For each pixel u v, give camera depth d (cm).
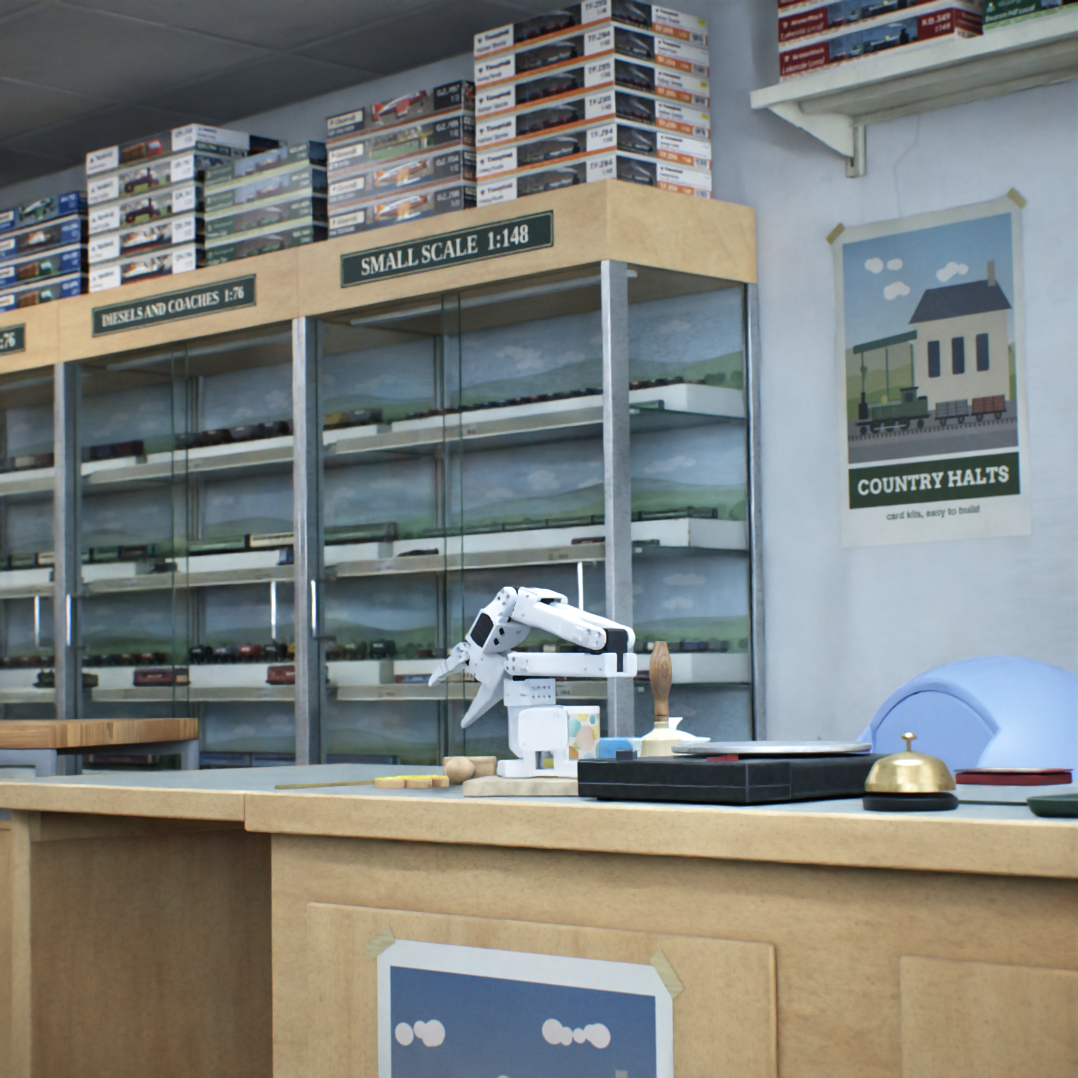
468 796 242.1
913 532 434.2
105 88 552.6
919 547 433.3
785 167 458.5
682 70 455.7
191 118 583.1
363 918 252.4
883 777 207.2
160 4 485.2
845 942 207.4
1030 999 192.8
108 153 559.4
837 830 203.6
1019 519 417.9
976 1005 196.5
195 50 520.6
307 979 260.1
